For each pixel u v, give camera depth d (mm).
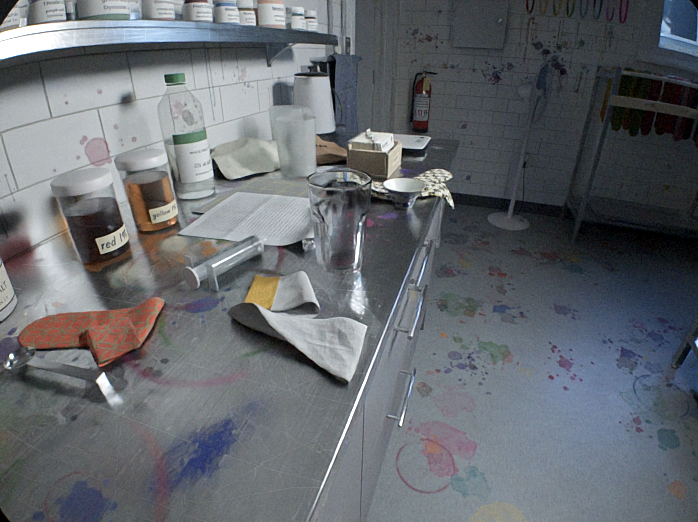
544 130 2743
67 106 599
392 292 482
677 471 1095
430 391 1460
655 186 2647
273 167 982
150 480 260
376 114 2880
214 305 455
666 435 1229
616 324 1810
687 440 1197
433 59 2754
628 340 1701
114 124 703
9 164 524
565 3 2285
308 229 610
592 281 2167
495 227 2830
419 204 759
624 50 2297
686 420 1276
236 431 303
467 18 2420
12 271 519
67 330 402
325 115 1222
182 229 648
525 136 2559
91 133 658
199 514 241
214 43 930
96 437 289
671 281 2166
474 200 3193
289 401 331
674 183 2585
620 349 1649
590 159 2728
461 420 1341
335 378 355
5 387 325
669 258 2431
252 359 376
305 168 984
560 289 2092
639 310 1909
